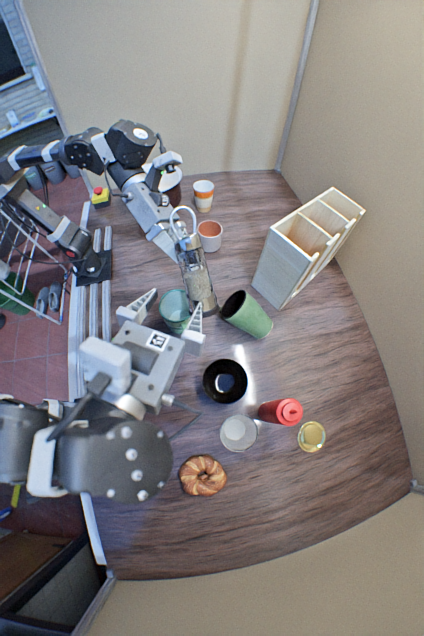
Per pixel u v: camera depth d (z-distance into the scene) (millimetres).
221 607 246
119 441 123
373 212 517
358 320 648
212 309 333
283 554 380
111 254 753
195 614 233
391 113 333
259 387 572
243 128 768
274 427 528
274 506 441
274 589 271
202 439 518
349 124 474
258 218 824
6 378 1295
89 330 615
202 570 367
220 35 425
